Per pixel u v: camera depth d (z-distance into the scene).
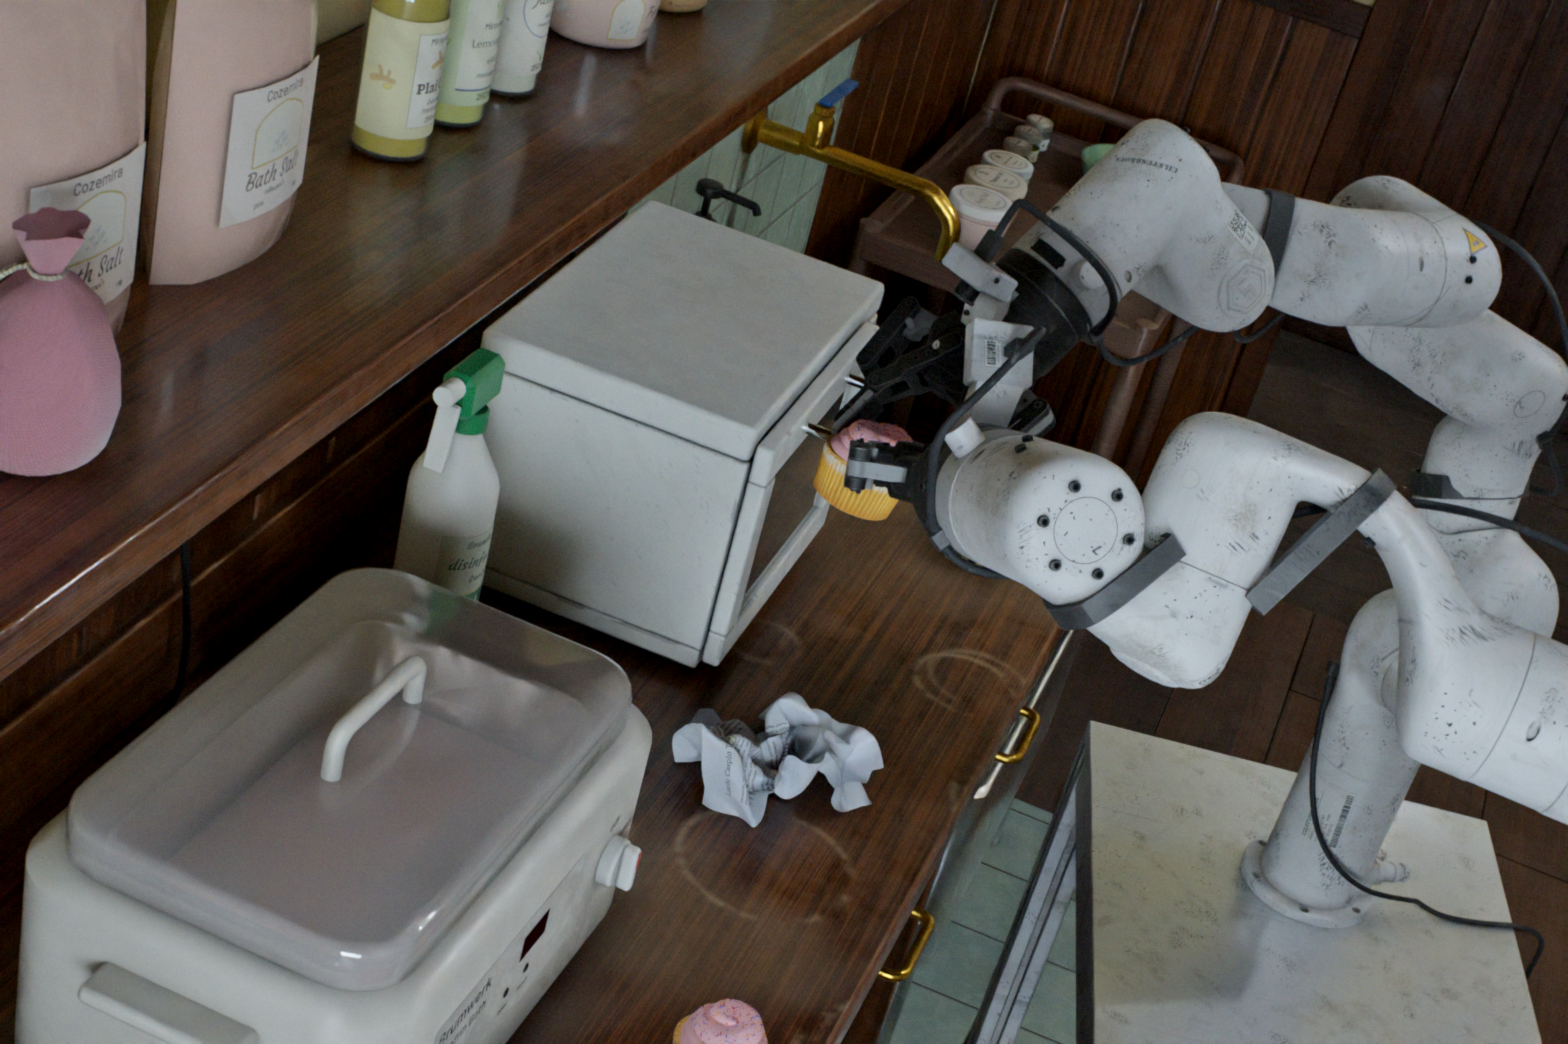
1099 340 1.549
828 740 1.814
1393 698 1.993
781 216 2.905
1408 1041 2.029
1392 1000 2.072
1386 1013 2.055
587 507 1.857
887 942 1.696
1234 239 1.554
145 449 1.105
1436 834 2.313
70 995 1.329
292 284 1.279
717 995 1.601
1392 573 1.208
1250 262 1.563
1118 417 3.115
